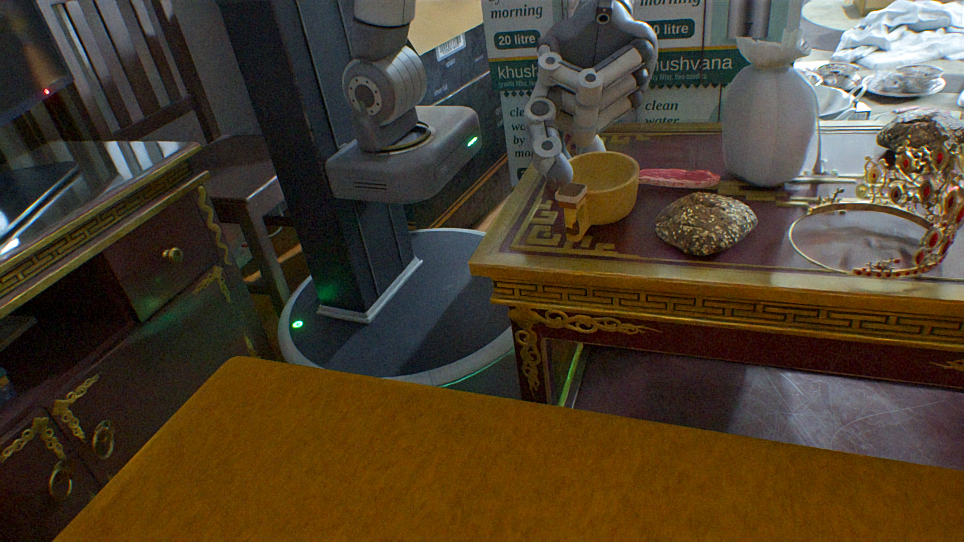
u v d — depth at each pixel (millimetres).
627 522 656
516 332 920
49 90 1345
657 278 745
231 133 2162
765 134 823
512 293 866
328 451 802
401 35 1075
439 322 1297
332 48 1136
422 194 1114
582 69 564
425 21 1610
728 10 1096
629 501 676
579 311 833
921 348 714
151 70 1873
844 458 685
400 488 736
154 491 790
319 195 1192
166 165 1251
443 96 1886
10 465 1033
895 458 1042
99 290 1214
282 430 846
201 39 2039
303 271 2069
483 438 781
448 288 1395
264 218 2011
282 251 2205
